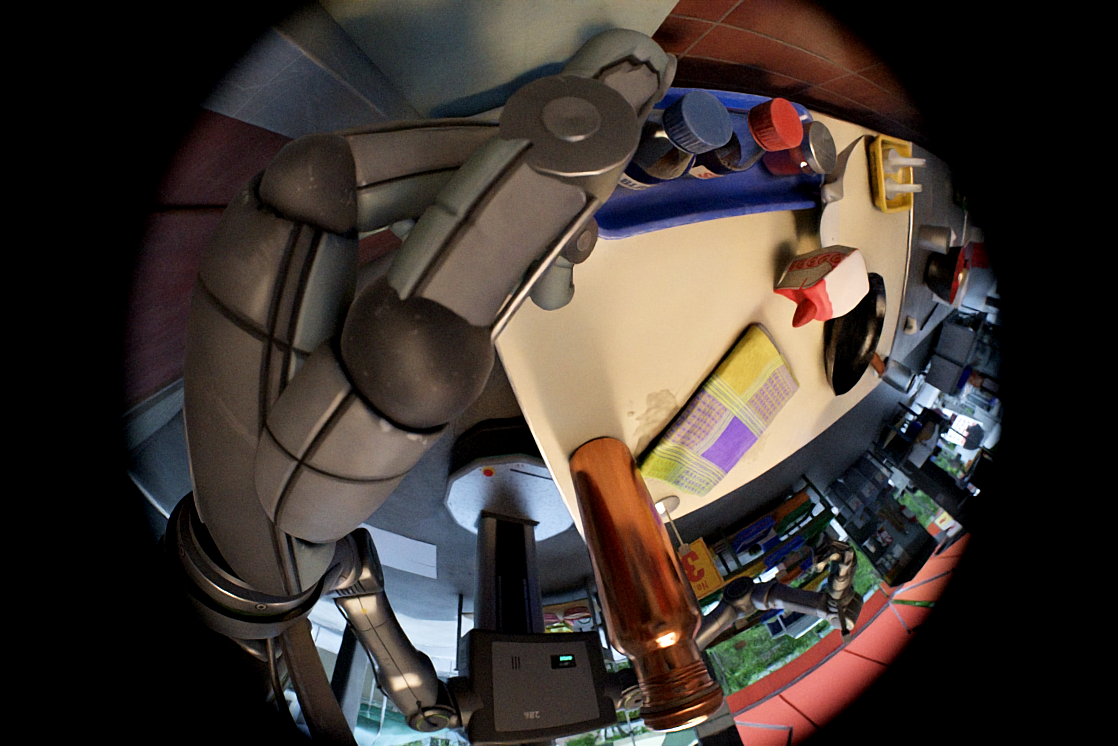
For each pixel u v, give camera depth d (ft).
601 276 0.788
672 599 0.450
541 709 0.971
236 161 0.208
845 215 0.749
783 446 1.314
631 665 4.678
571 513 1.214
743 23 0.276
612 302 0.824
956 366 4.495
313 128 0.259
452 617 7.545
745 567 4.870
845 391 1.091
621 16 0.318
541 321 0.822
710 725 2.680
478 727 0.736
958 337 4.266
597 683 1.259
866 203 0.720
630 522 0.674
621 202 0.692
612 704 1.088
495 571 2.580
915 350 5.525
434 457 3.890
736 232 0.765
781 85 0.555
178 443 2.965
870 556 4.744
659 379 0.958
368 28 0.188
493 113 0.548
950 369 4.851
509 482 3.115
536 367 0.879
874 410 6.162
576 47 0.446
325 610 8.422
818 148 0.416
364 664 5.691
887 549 4.427
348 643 6.008
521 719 0.866
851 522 6.385
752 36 0.317
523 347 0.847
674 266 0.798
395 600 6.694
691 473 1.154
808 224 0.764
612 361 0.904
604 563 0.608
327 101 0.220
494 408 3.655
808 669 4.443
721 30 0.325
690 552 1.010
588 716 0.968
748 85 0.622
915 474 5.333
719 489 1.344
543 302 0.310
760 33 0.295
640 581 0.511
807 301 0.677
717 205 0.638
